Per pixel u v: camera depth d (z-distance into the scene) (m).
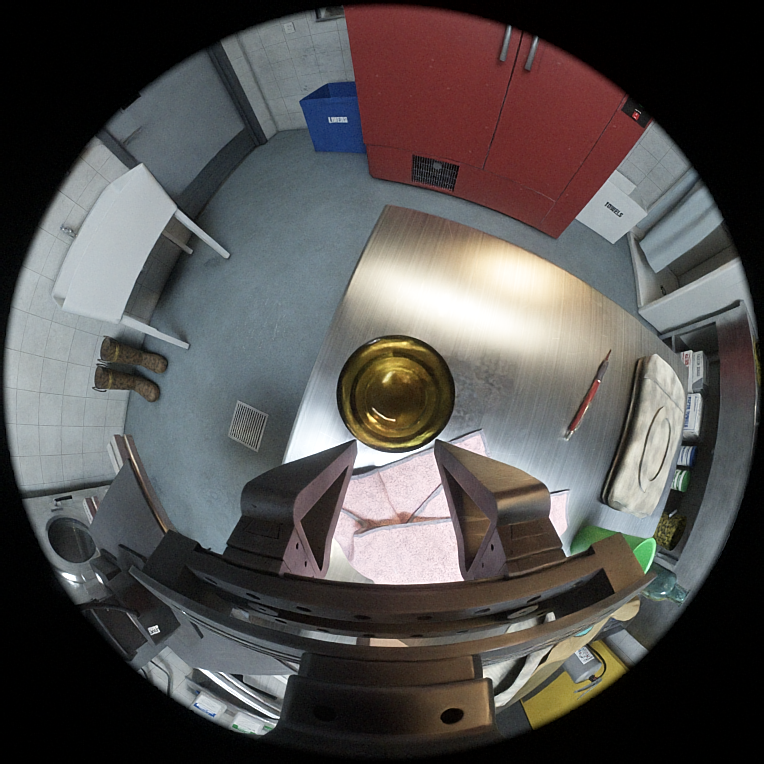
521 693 0.164
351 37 0.269
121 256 0.548
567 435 0.226
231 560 0.051
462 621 0.052
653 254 0.895
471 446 0.232
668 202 0.565
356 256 1.205
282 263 1.225
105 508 0.202
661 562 0.629
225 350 1.192
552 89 0.293
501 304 0.250
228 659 0.168
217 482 1.122
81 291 0.406
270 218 1.271
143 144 0.491
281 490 0.070
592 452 0.227
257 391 1.159
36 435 0.361
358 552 0.197
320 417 0.247
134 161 0.499
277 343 1.178
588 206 1.012
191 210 1.242
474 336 0.248
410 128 0.803
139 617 0.109
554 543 0.051
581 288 0.247
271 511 0.065
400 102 0.649
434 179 1.129
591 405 0.233
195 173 1.060
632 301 1.104
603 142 0.390
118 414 1.125
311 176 1.298
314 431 0.246
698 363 0.675
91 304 0.481
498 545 0.058
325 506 0.104
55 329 0.479
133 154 0.479
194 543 0.053
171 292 1.267
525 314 0.247
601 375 0.227
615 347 0.237
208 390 1.175
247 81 0.697
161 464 1.150
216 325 1.211
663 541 0.578
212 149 1.040
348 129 1.089
